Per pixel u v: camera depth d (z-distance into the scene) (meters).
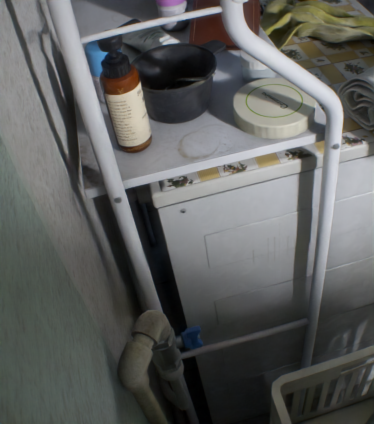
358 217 0.722
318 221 0.662
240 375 1.018
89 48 0.598
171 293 1.524
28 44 0.495
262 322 0.878
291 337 0.944
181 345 0.568
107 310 0.609
